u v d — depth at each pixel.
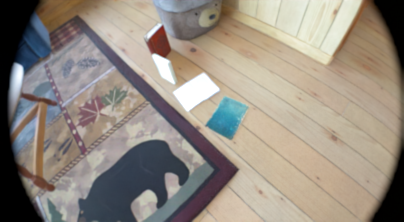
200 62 1.138
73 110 1.013
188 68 1.119
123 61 1.194
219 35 1.265
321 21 0.897
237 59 1.125
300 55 1.103
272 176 0.748
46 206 0.722
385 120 0.820
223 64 1.112
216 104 0.964
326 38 0.940
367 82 0.955
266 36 1.221
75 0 1.799
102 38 1.392
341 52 1.095
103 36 1.406
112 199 0.737
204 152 0.818
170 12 1.062
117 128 0.923
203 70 1.100
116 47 1.304
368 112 0.856
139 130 0.906
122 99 1.021
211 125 0.890
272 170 0.761
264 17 1.163
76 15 1.676
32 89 1.159
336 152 0.770
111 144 0.877
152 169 0.796
